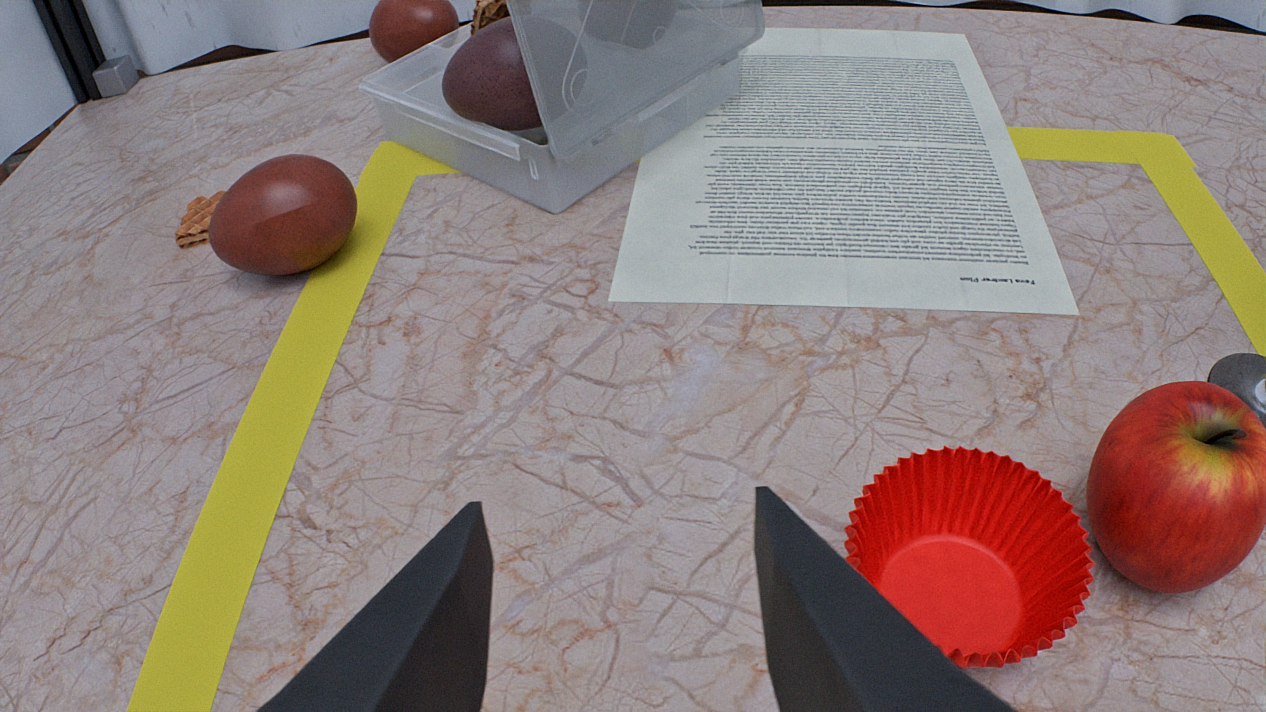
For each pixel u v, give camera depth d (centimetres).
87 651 26.4
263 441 33.1
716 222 40.5
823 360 33.5
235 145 52.2
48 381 37.3
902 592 26.0
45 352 39.0
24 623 27.2
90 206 49.5
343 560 28.8
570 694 24.7
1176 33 54.4
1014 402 31.1
